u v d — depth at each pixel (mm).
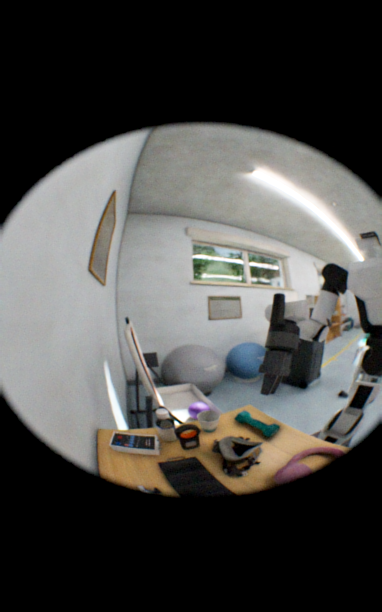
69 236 334
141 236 2091
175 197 1741
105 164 258
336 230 2051
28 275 168
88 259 618
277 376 344
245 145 571
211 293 2515
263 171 1039
